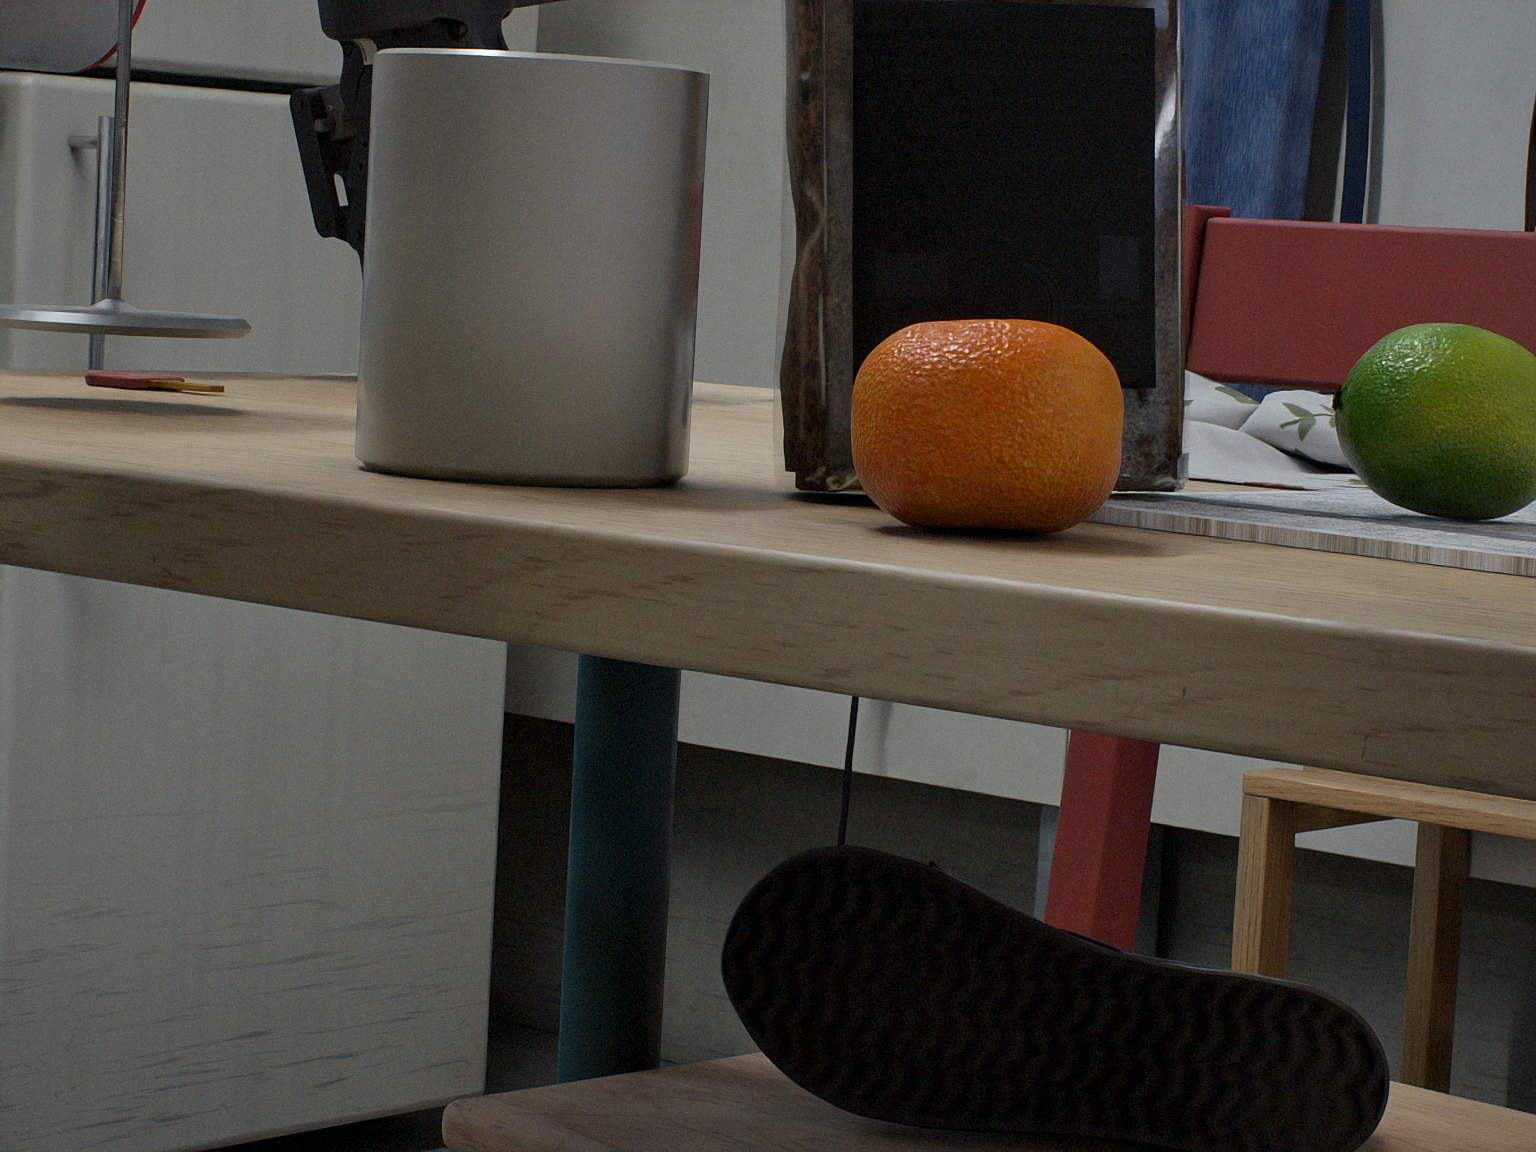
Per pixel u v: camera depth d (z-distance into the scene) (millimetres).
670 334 973
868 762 3431
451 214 953
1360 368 953
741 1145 1509
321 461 1009
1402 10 3053
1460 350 941
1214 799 3193
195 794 3090
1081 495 862
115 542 941
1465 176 3021
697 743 3563
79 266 2947
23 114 2899
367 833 3239
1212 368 1769
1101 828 1780
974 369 852
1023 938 1533
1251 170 3064
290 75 3092
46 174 2914
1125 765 1781
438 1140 3395
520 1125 1530
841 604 793
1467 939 3184
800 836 3648
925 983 1539
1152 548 870
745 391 1611
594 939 1639
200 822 3097
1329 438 1191
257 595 909
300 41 3094
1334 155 3098
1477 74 3012
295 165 3103
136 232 2986
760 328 3497
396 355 965
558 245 950
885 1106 1540
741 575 811
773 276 3485
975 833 3512
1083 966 1528
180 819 3080
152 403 1250
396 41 1489
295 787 3172
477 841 3340
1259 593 768
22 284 2911
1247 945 2823
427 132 955
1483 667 696
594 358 957
